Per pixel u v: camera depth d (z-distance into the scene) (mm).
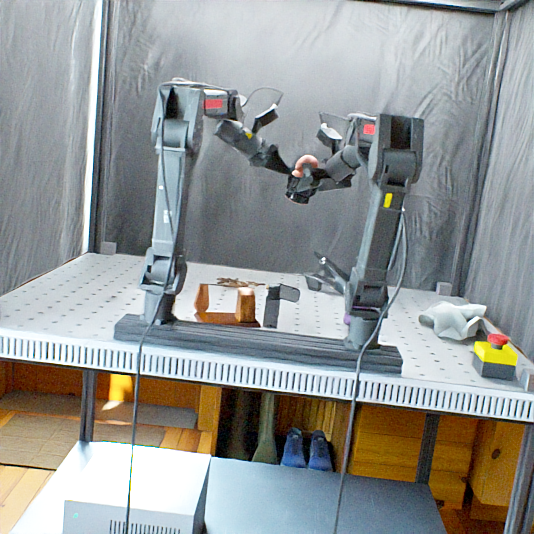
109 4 1916
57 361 1231
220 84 1984
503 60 1897
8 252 1478
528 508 1297
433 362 1353
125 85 1998
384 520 1904
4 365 2962
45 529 1681
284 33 1948
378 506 1976
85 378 2124
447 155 1996
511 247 1663
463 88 1959
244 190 2038
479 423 2415
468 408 1222
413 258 2064
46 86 1598
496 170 1867
